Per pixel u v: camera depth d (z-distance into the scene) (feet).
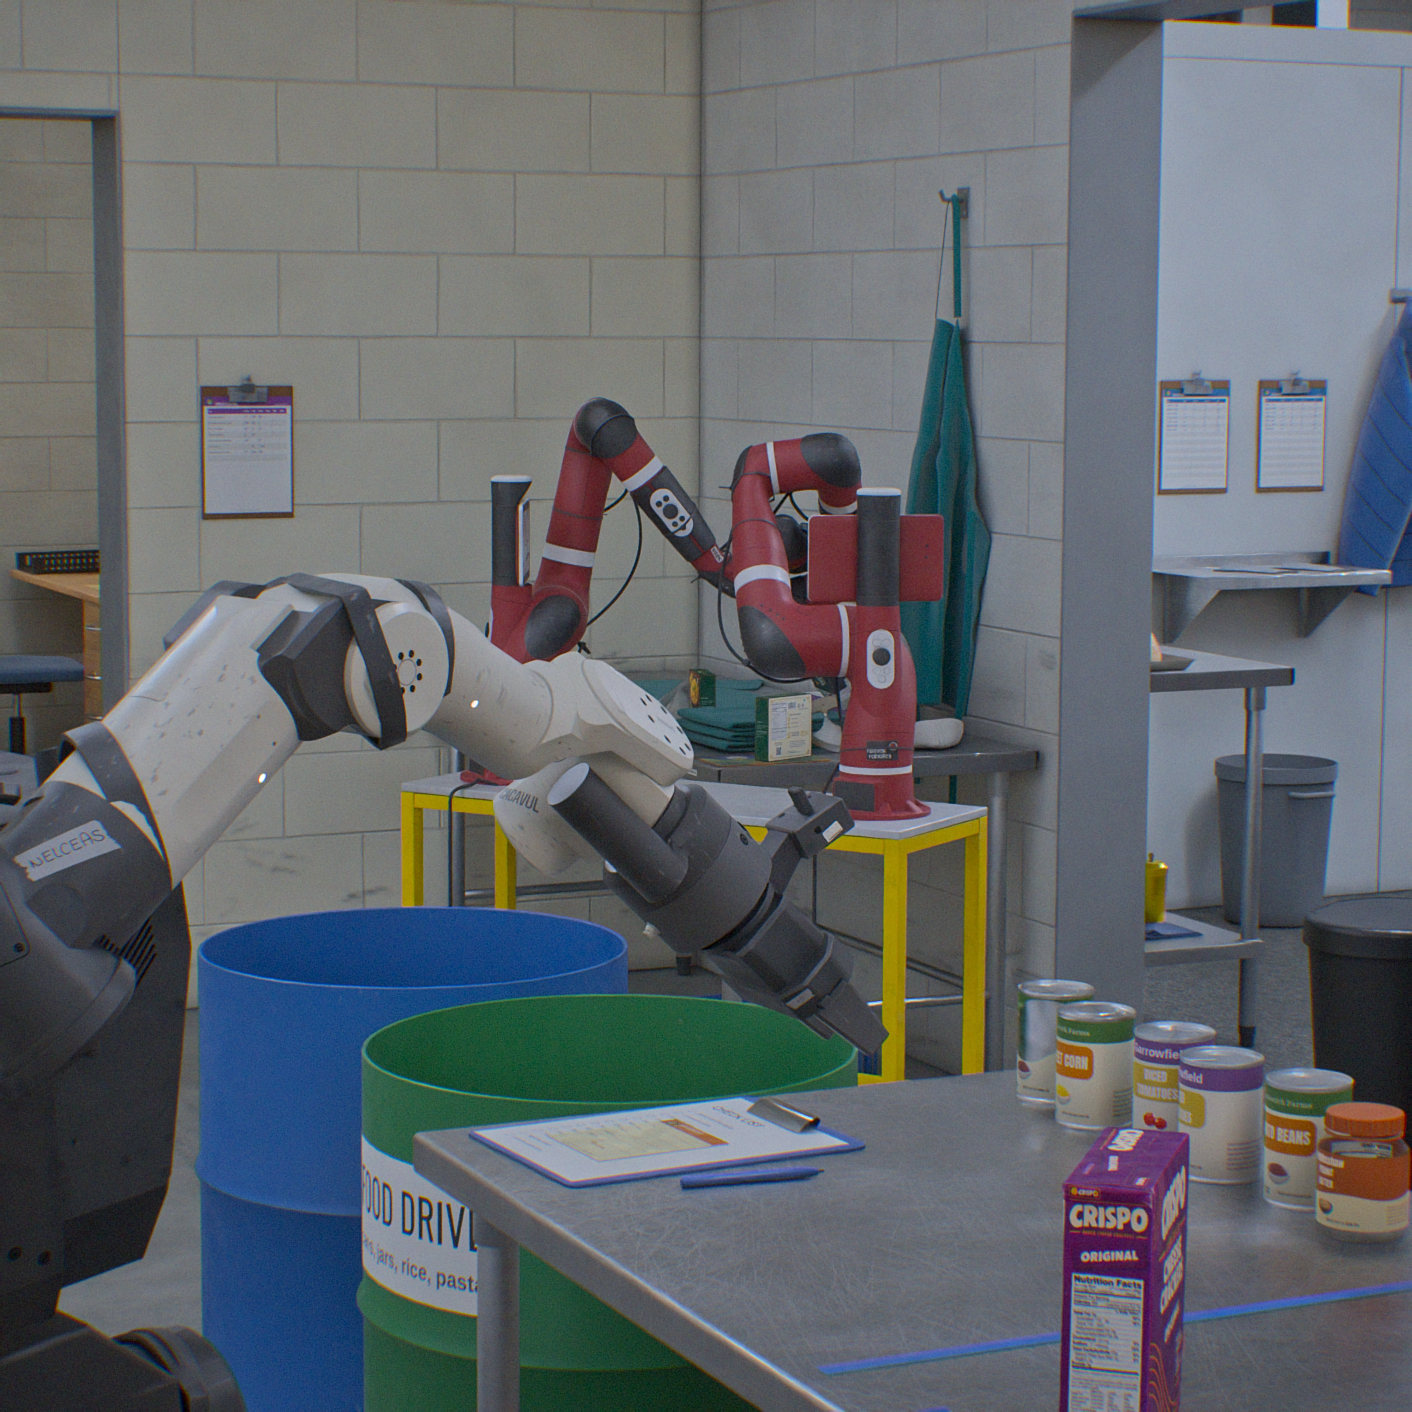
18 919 5.557
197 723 5.829
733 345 26.944
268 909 26.465
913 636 23.459
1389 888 31.939
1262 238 30.518
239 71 25.623
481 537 26.890
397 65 26.156
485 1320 10.433
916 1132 10.541
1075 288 22.133
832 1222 9.488
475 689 6.373
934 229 23.805
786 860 7.017
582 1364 11.407
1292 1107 9.606
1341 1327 8.523
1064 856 22.582
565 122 26.808
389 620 6.036
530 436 26.975
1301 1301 8.743
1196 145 30.109
